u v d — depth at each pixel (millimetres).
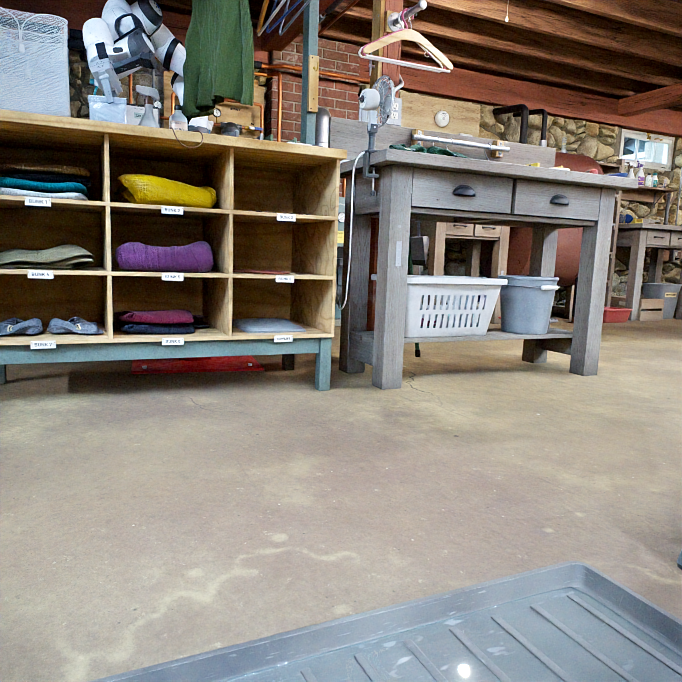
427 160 2055
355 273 2419
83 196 1804
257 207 2384
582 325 2594
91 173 2121
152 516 1081
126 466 1325
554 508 1181
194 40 2167
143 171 2190
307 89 2211
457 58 4677
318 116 4198
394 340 2177
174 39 2311
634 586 903
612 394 2251
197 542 990
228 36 1973
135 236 2212
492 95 5026
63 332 1843
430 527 1077
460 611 807
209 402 1915
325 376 2131
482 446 1560
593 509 1182
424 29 4085
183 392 2037
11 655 702
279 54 4188
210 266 1921
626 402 2126
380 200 2158
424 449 1518
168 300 2296
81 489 1190
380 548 992
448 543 1019
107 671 681
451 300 2339
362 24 4318
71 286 2149
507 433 1687
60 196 1754
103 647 722
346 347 2467
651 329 4676
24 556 926
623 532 1085
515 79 5167
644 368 2856
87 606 803
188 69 2177
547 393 2228
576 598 851
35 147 1995
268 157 2028
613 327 4724
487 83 4988
